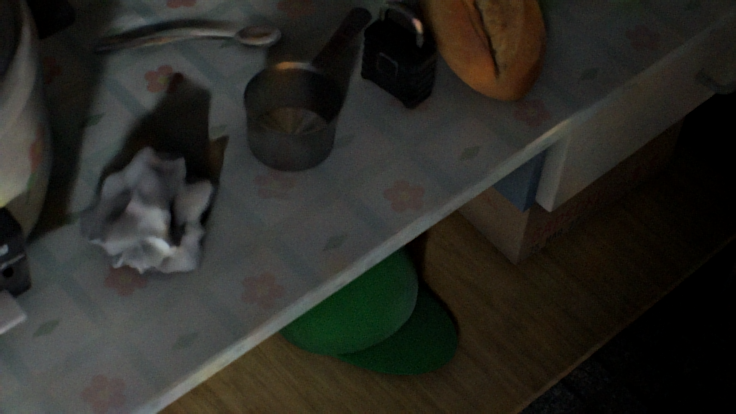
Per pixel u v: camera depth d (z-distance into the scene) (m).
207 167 1.242
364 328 1.813
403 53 1.261
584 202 1.968
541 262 1.964
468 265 1.952
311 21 1.357
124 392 1.103
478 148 1.277
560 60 1.351
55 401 1.093
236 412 1.789
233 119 1.277
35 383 1.101
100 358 1.119
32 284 1.156
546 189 1.413
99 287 1.159
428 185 1.248
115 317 1.143
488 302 1.918
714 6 1.413
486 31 1.278
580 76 1.340
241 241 1.198
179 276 1.172
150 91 1.290
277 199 1.227
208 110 1.281
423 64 1.259
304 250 1.197
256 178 1.239
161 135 1.260
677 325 2.163
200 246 1.186
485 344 1.877
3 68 1.038
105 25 1.335
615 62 1.355
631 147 1.471
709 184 2.070
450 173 1.258
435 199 1.239
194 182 1.198
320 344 1.831
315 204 1.227
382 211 1.227
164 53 1.319
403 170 1.256
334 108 1.254
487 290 1.929
